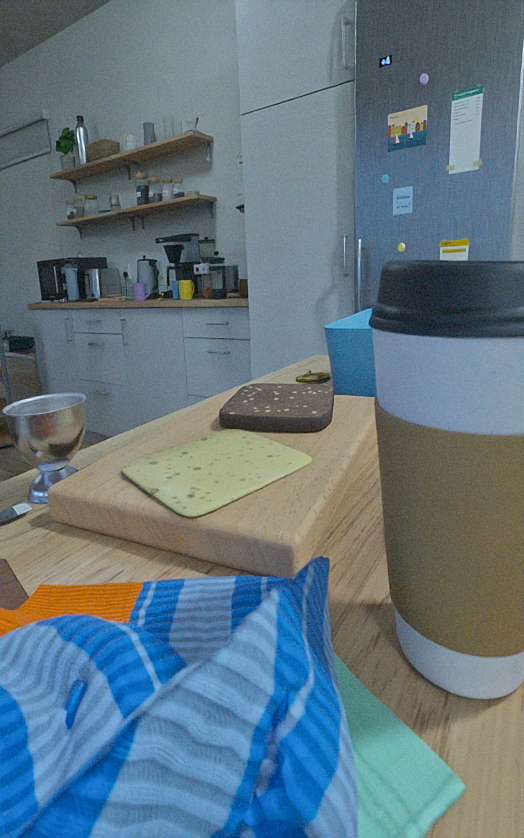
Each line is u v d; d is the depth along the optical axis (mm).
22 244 4421
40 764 108
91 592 191
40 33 3564
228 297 2590
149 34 3054
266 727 90
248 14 1977
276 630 100
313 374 575
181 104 3009
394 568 146
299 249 2046
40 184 4071
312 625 127
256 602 175
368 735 128
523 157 1633
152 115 3171
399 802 112
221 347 2562
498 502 116
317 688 104
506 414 110
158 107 3126
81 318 3275
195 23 2831
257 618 98
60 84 3665
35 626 135
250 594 179
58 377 3596
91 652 124
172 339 2777
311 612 129
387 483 140
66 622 134
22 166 4178
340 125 1836
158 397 2950
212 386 2657
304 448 288
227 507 221
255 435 308
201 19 2801
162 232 3322
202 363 2669
